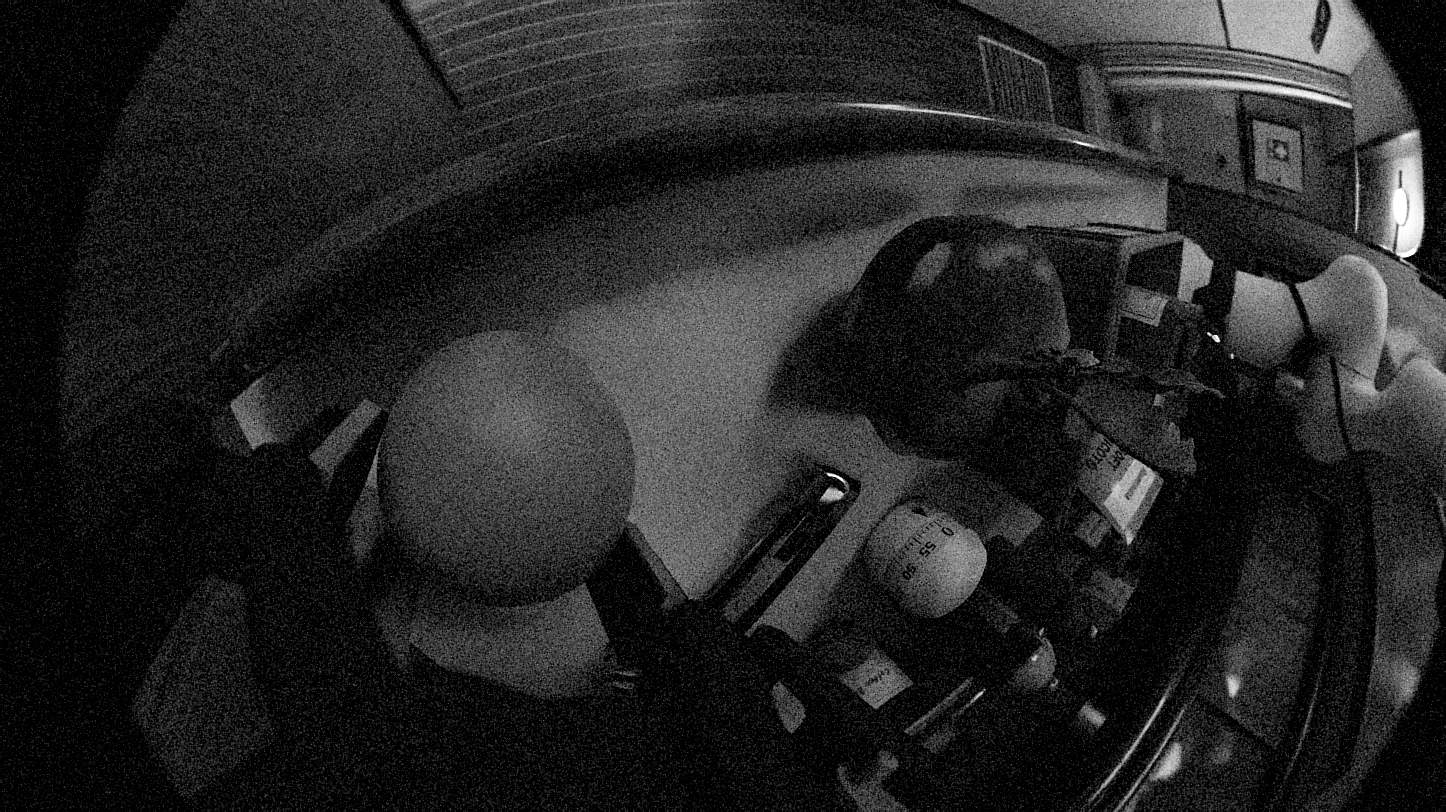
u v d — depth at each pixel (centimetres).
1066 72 144.2
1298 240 20.2
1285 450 28.0
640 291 12.7
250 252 6.8
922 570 20.2
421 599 11.9
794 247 14.7
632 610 8.2
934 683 33.1
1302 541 21.0
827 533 18.1
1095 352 15.3
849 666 23.5
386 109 21.7
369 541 8.1
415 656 11.9
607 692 17.5
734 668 5.4
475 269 9.8
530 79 63.5
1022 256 11.1
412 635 12.0
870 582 26.6
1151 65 90.0
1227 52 47.0
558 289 11.3
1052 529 20.1
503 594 6.7
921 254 11.2
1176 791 11.4
